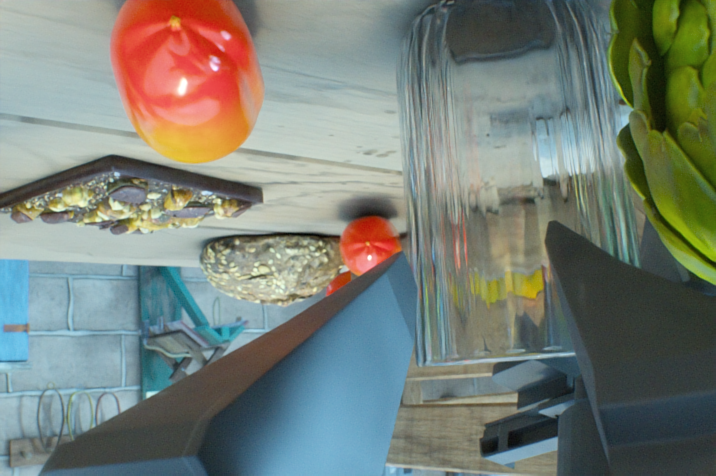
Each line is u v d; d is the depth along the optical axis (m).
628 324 0.092
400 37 0.245
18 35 0.224
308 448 0.119
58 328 2.731
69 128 0.307
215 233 0.535
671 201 0.126
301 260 0.554
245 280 0.560
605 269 0.115
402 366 0.153
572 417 0.268
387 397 0.145
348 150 0.362
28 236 0.503
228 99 0.180
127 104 0.184
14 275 2.288
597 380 0.081
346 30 0.237
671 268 0.257
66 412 2.696
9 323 2.254
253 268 0.554
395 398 0.148
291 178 0.405
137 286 2.943
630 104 0.152
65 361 2.726
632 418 0.078
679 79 0.128
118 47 0.172
